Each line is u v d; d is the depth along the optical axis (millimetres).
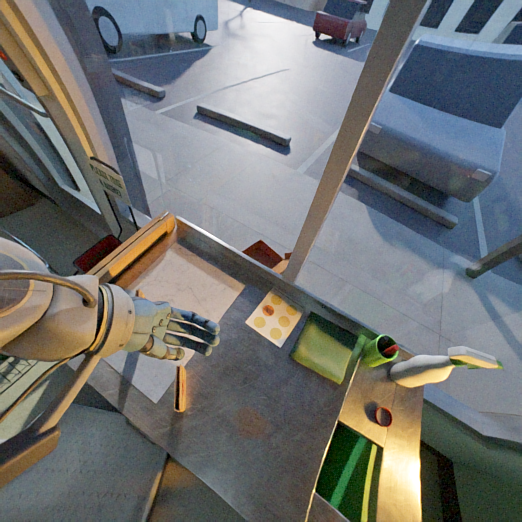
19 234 1797
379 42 350
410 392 698
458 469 1213
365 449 713
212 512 1056
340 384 689
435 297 2079
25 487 925
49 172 1729
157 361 649
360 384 695
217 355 691
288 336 760
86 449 993
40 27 746
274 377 677
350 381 698
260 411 616
